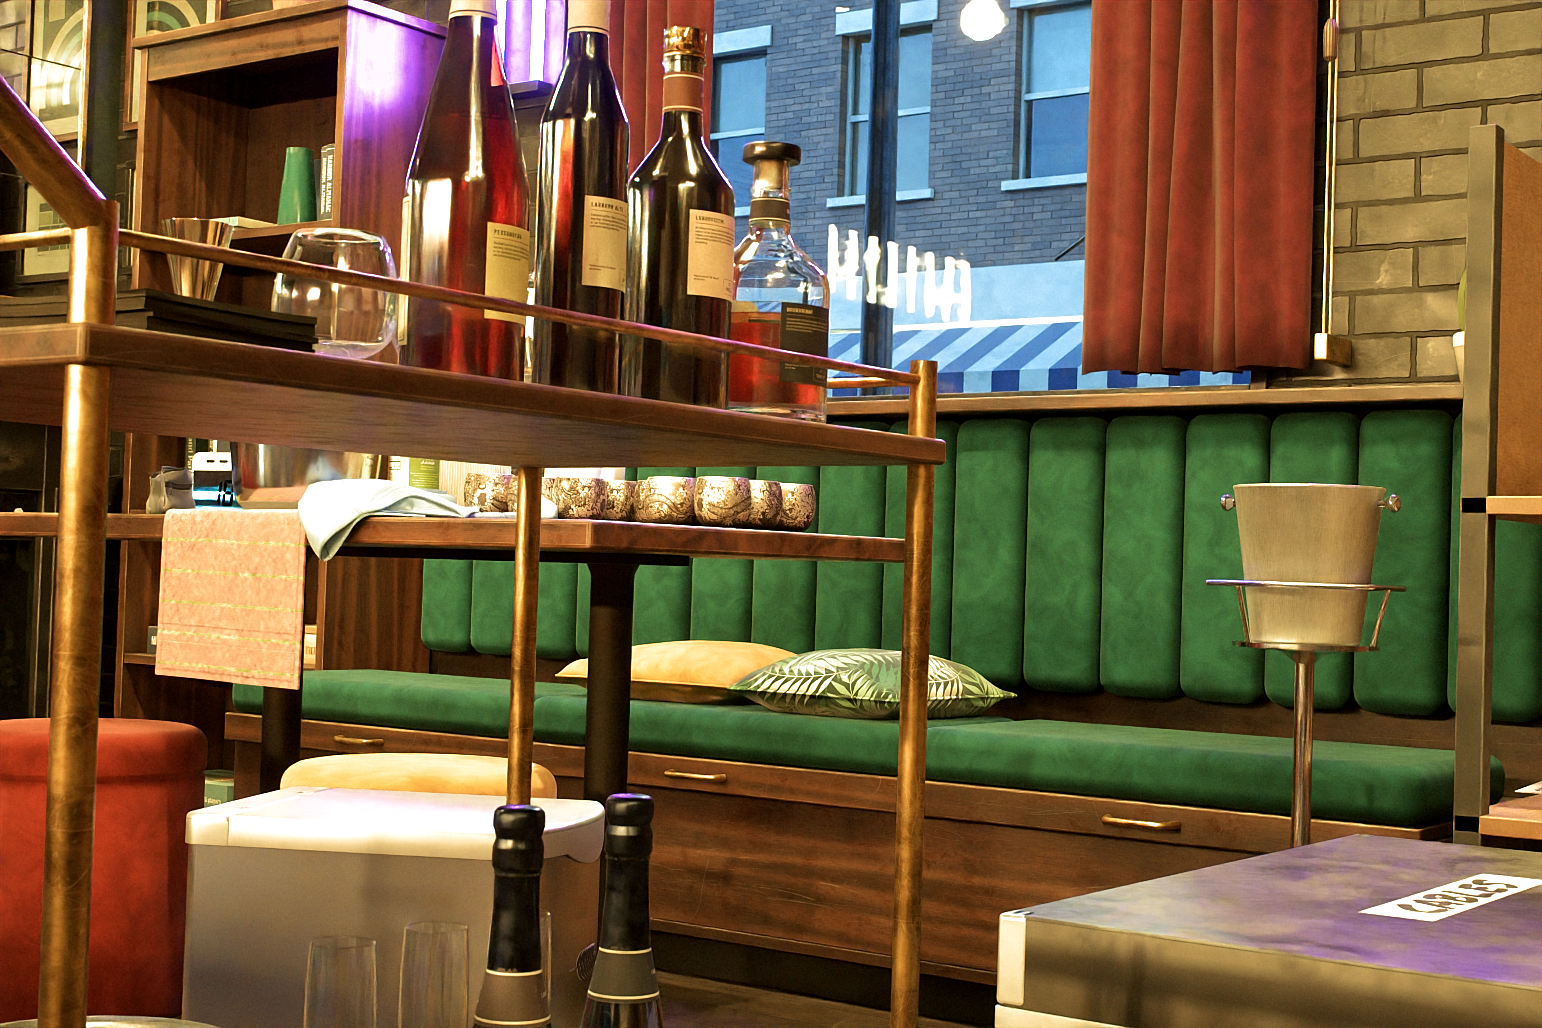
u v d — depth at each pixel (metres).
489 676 4.605
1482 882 1.669
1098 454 3.672
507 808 1.386
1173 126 3.604
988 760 3.163
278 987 1.933
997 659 3.758
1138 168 3.628
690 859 3.531
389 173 4.633
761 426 1.413
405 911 1.917
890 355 7.415
